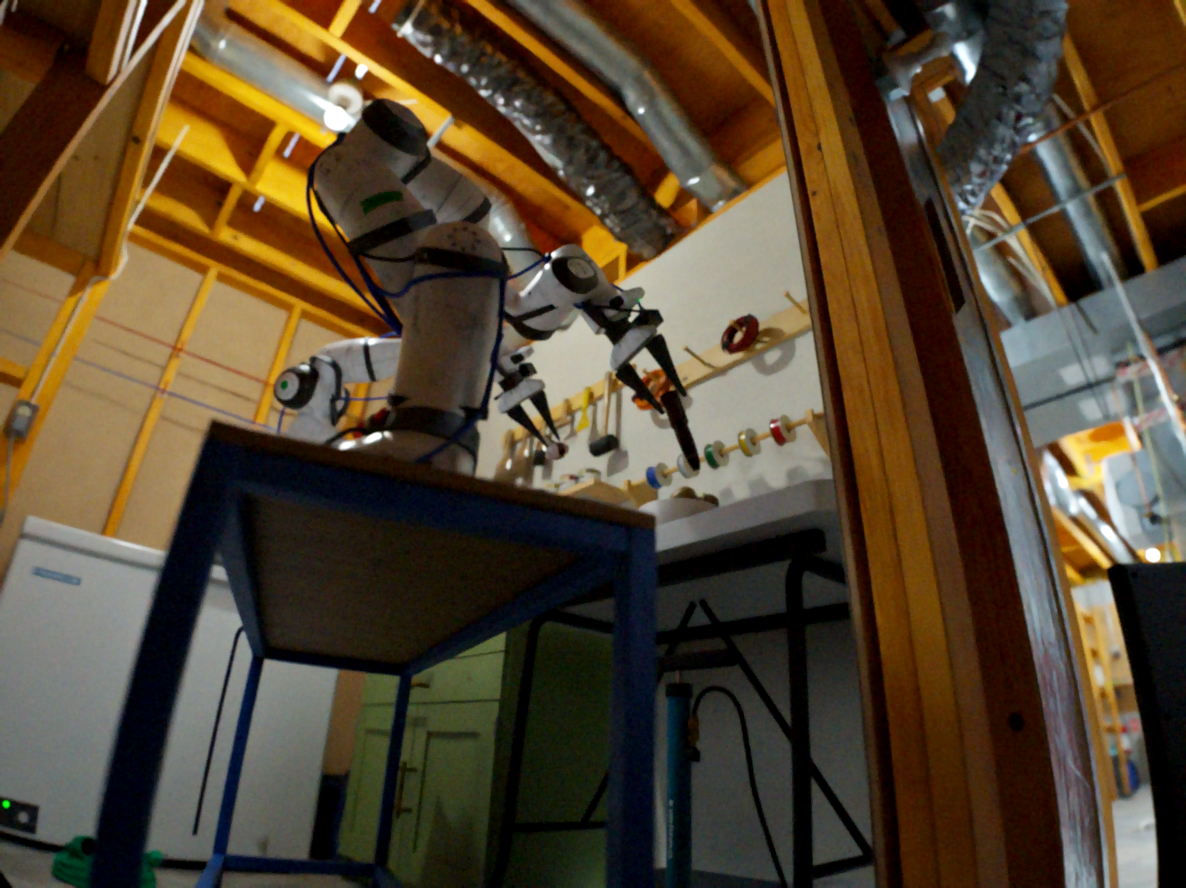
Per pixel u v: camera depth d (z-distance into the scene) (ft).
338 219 2.795
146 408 8.123
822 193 3.130
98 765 4.865
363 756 6.116
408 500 1.622
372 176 2.742
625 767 1.579
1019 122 5.027
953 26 5.143
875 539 2.318
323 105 6.881
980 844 1.745
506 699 4.790
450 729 5.100
